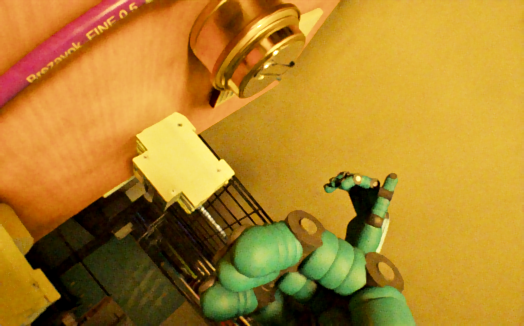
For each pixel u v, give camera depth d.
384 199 0.294
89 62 0.131
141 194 0.704
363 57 0.375
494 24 0.255
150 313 4.879
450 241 0.447
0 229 0.118
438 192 0.413
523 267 0.376
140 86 0.184
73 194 0.247
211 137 0.804
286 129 0.566
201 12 0.163
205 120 0.352
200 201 0.247
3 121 0.117
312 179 0.602
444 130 0.356
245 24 0.157
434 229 0.457
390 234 0.536
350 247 0.074
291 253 0.066
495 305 0.450
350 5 0.345
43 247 2.974
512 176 0.325
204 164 0.258
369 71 0.381
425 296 0.568
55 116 0.145
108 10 0.104
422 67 0.331
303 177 0.619
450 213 0.418
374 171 0.475
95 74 0.142
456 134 0.347
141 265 5.087
